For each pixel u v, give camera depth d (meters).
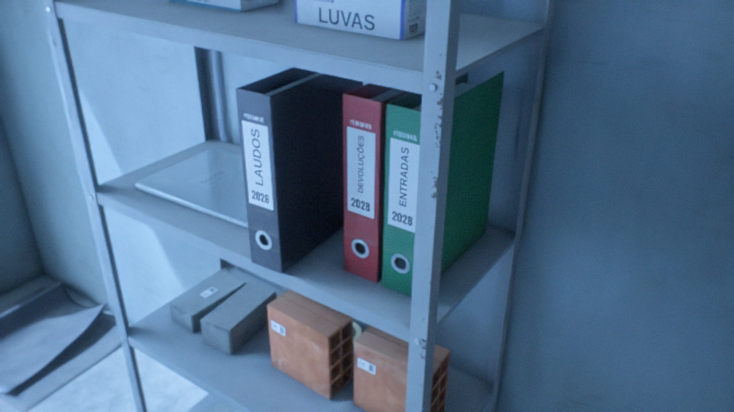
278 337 1.483
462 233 1.181
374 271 1.121
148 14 1.140
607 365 1.317
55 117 2.257
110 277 1.563
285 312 1.436
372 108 0.982
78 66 2.041
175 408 2.142
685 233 1.117
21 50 2.212
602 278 1.246
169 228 1.322
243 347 1.609
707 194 1.070
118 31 1.845
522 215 1.262
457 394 1.468
